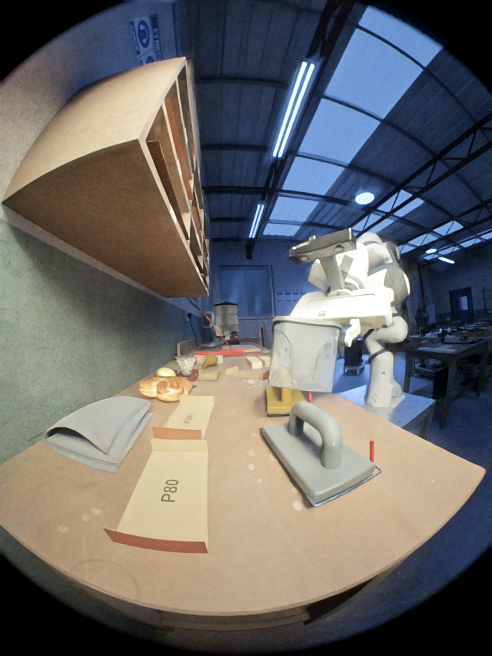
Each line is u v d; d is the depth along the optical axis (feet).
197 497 0.484
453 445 2.260
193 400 1.424
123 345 1.773
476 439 1.860
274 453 0.742
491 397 2.862
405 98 2.284
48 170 0.346
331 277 1.086
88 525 0.233
